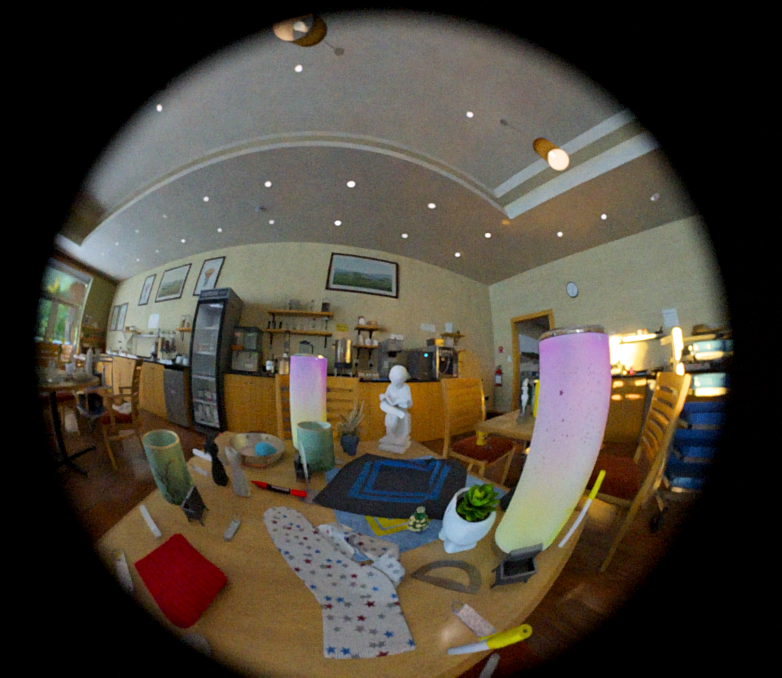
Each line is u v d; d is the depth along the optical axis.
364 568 0.117
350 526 0.227
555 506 0.077
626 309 0.689
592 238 0.900
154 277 1.219
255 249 2.411
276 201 1.548
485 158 1.130
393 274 3.253
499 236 2.184
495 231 2.095
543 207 1.093
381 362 2.785
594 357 0.086
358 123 0.794
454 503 0.185
